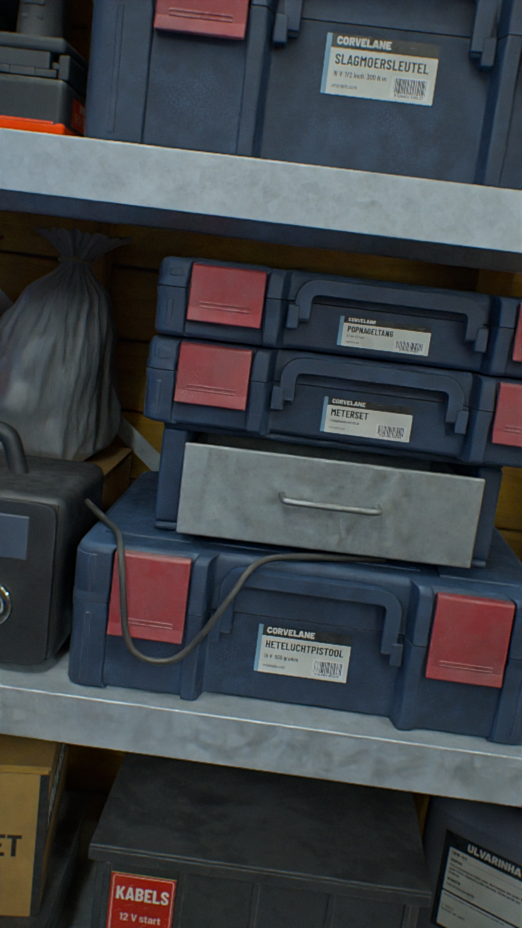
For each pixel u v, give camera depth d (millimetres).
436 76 696
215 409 778
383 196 679
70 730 777
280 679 798
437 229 681
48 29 737
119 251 1202
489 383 752
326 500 771
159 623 768
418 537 776
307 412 787
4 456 902
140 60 685
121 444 1251
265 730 767
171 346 764
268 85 703
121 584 744
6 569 778
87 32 1151
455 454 786
